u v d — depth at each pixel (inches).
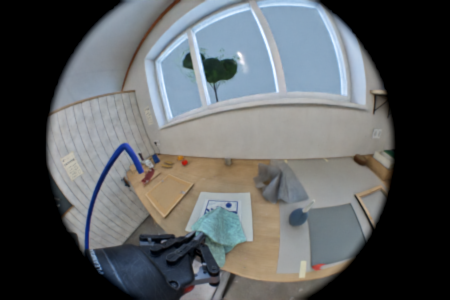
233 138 23.25
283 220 7.54
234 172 20.15
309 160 15.43
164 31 11.79
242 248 5.98
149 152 46.34
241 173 19.25
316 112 11.46
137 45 15.44
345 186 5.17
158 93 32.57
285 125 16.22
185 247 2.36
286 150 18.48
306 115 12.97
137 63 22.61
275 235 6.22
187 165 27.68
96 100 13.26
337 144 10.60
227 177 19.07
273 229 7.03
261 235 6.88
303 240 3.94
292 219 6.14
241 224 8.98
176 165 29.06
